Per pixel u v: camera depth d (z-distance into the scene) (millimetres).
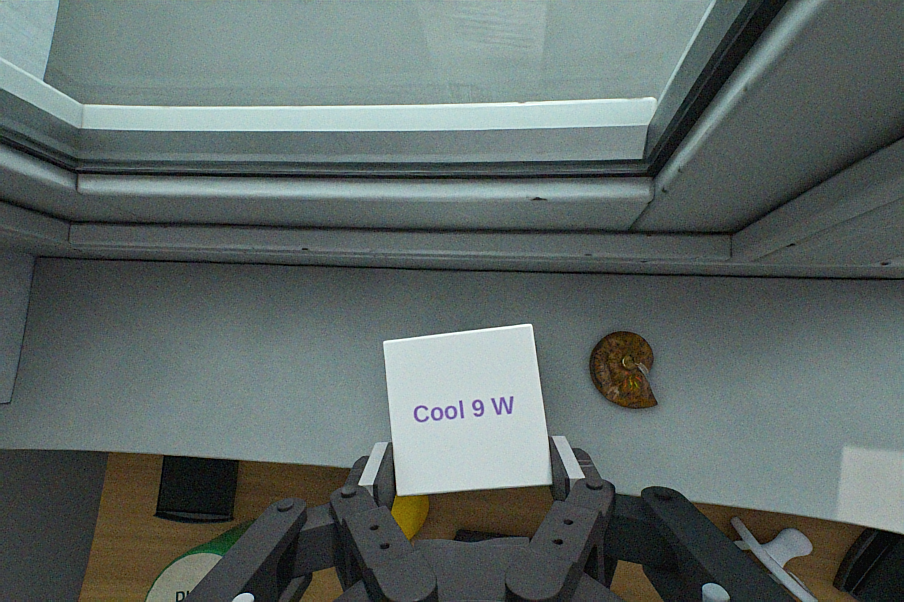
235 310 346
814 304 295
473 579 124
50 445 354
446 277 327
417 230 301
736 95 144
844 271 280
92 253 352
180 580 365
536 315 316
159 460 457
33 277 370
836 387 289
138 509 455
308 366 334
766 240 229
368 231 294
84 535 667
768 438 291
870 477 283
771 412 292
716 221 253
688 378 300
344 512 154
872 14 114
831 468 286
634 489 298
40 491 608
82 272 365
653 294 308
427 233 289
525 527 407
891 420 285
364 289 334
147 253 337
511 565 115
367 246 293
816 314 294
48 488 616
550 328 314
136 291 358
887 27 118
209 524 445
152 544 450
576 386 308
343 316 334
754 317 299
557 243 277
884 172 162
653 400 292
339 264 336
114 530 456
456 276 326
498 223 275
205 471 444
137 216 310
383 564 118
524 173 230
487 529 411
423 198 242
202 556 364
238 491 444
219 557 362
